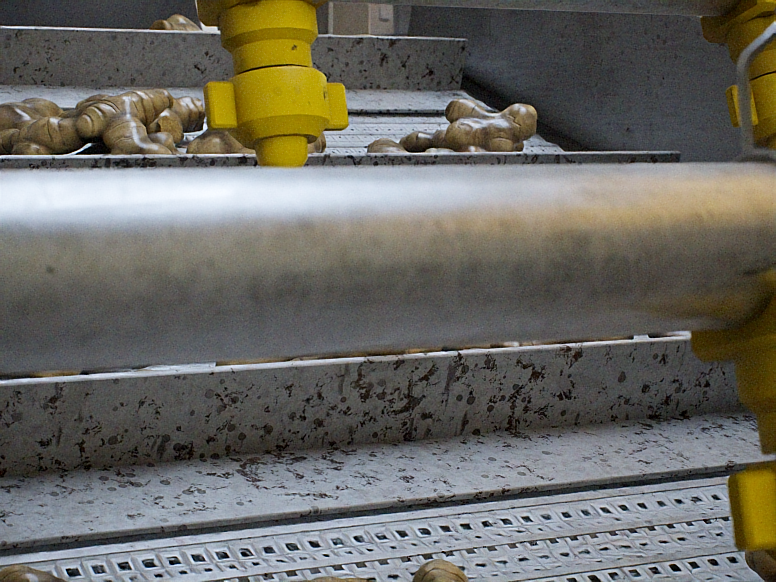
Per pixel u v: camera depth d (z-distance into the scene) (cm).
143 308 29.3
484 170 33.3
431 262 31.6
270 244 30.3
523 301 32.8
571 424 78.5
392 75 128.0
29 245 28.4
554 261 32.8
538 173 33.7
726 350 37.1
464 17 136.4
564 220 33.0
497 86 132.8
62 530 63.8
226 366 69.8
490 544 68.1
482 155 102.6
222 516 66.4
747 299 35.4
